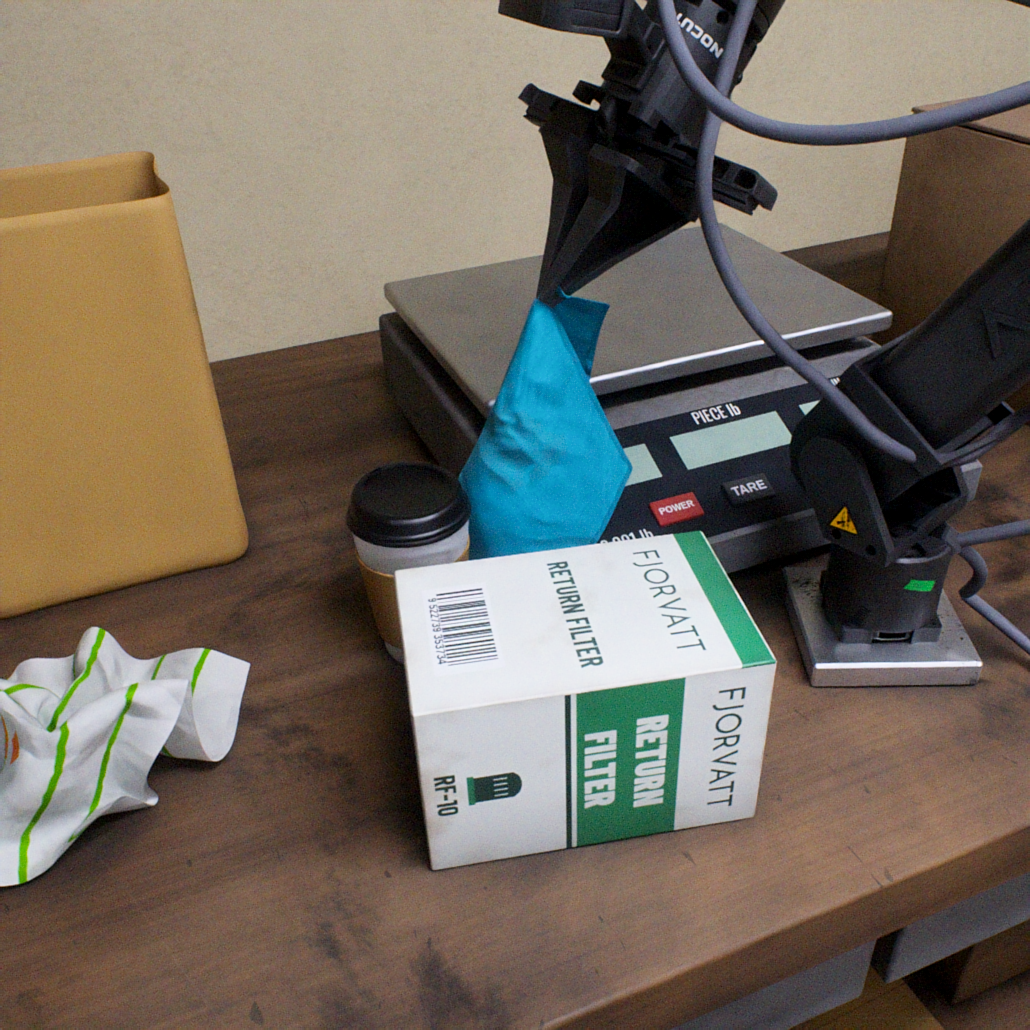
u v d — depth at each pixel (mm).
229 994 419
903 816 480
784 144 1051
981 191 760
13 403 564
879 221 1149
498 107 918
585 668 427
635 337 673
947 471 544
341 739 536
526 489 550
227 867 471
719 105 399
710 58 468
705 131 440
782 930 435
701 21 463
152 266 552
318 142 875
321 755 527
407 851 475
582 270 519
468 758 427
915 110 800
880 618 544
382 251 946
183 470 621
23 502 595
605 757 441
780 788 497
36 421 573
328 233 918
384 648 595
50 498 600
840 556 547
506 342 674
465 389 636
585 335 547
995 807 483
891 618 543
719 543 599
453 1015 408
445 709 411
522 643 442
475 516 568
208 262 891
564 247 505
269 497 737
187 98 819
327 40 836
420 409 738
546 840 466
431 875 463
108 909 455
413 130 900
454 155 926
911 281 849
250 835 486
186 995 420
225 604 635
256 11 806
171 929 446
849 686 554
